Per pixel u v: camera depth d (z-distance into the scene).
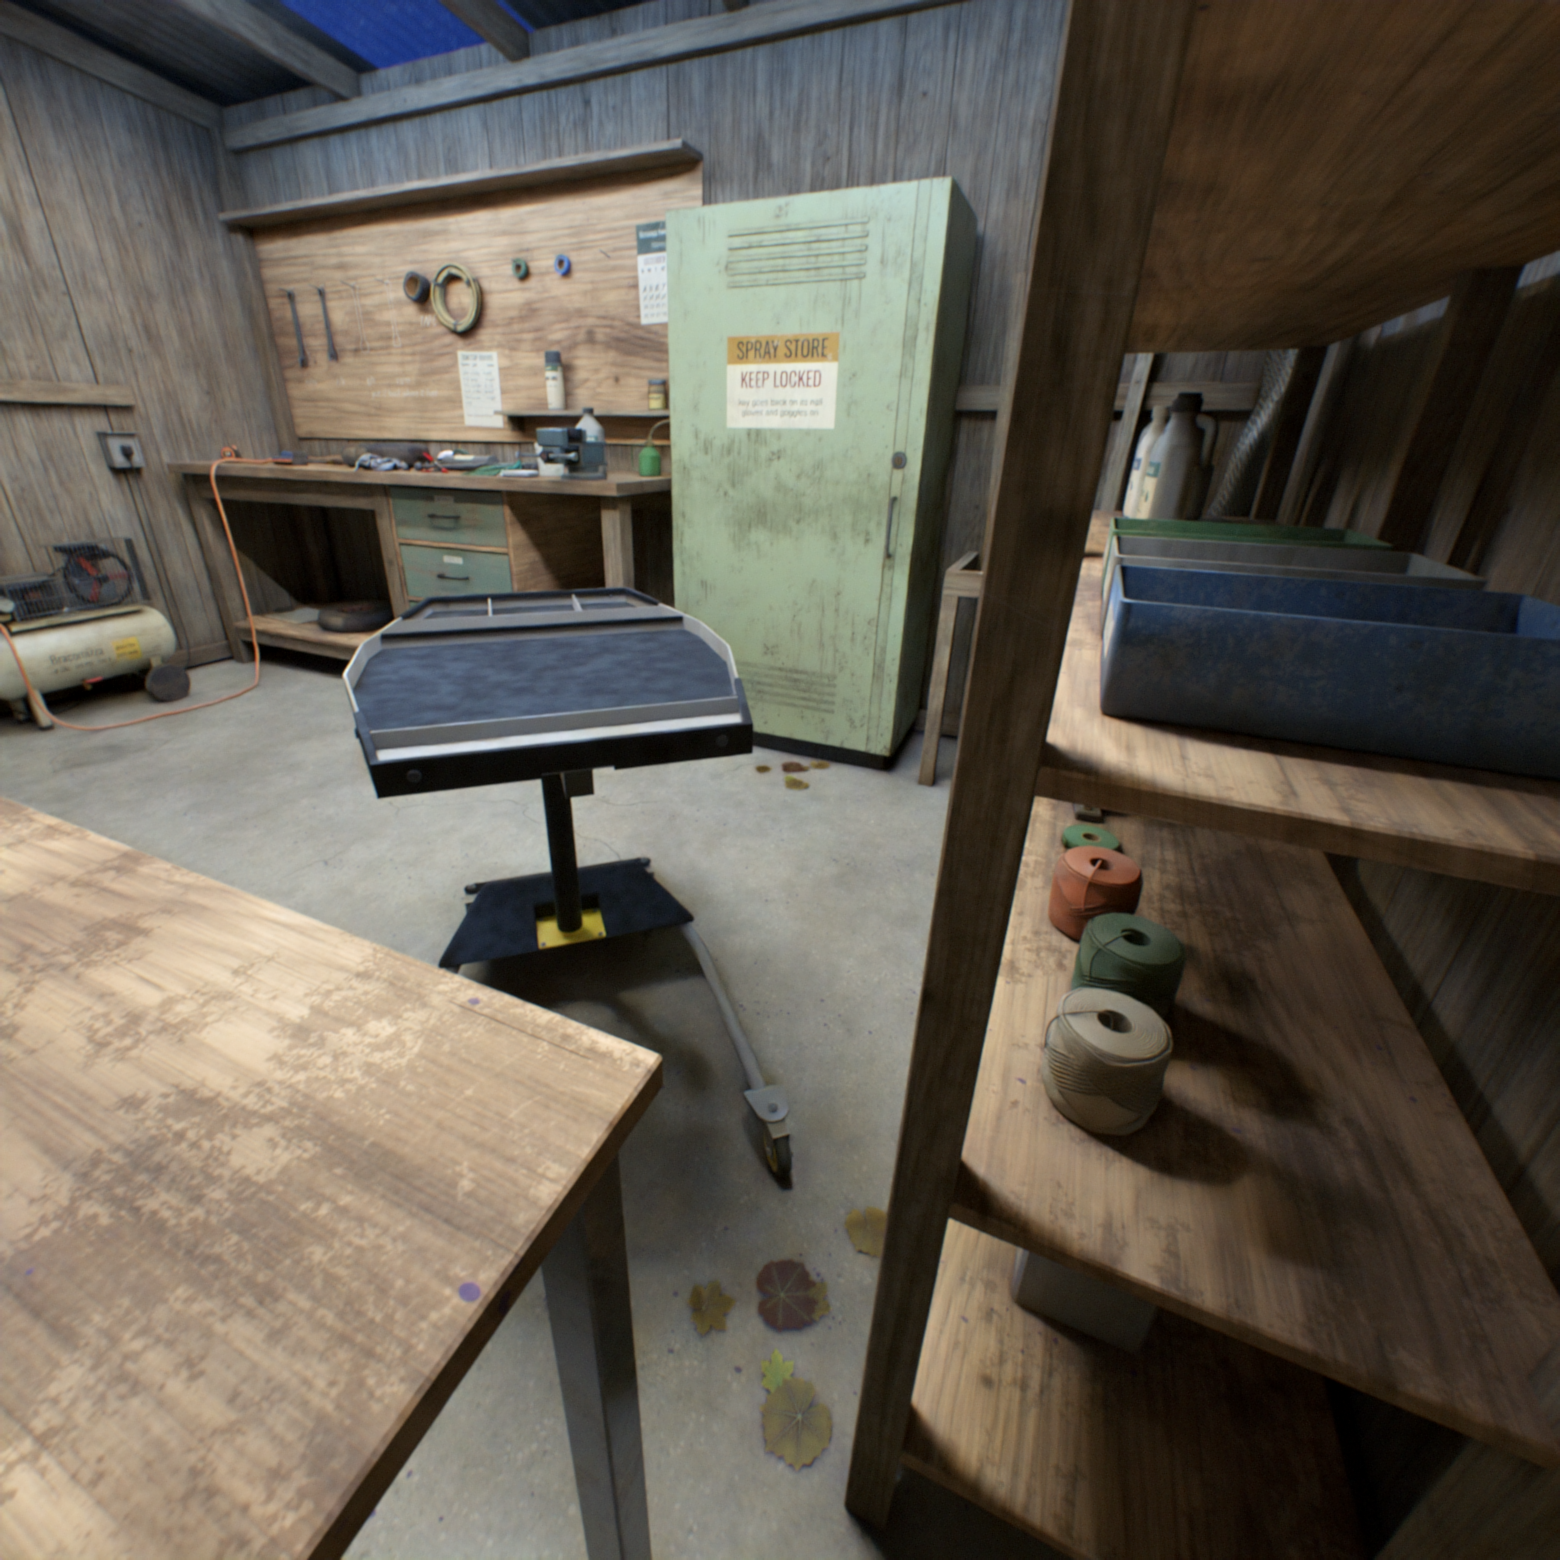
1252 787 0.370
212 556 3.262
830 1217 1.048
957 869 0.431
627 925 1.502
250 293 3.295
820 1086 1.259
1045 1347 0.765
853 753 2.468
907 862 1.924
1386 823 0.337
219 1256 0.269
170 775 2.347
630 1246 1.007
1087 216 0.296
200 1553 0.198
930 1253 0.564
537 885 1.546
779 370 2.060
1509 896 0.690
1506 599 0.467
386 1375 0.236
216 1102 0.330
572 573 2.872
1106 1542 0.630
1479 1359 0.450
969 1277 0.828
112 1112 0.324
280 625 3.364
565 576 2.836
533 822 2.095
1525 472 0.802
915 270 1.832
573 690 0.960
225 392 3.323
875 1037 1.363
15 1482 0.211
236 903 0.468
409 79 2.688
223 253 3.215
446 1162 0.304
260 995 0.392
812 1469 0.793
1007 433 0.337
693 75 2.296
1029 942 0.816
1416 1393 0.434
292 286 3.250
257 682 3.166
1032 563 0.353
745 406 2.137
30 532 2.797
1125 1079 0.561
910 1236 0.567
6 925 0.444
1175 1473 0.673
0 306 2.610
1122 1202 0.540
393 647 1.136
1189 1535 0.635
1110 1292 0.738
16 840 0.535
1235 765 0.395
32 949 0.424
